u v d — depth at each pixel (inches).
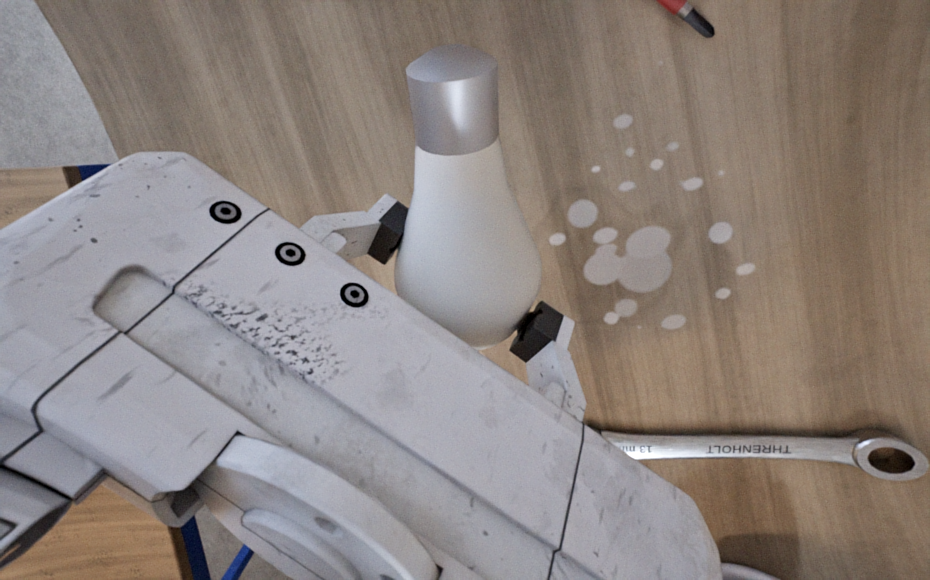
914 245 9.53
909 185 9.27
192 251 4.89
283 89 10.19
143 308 4.46
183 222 5.03
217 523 59.37
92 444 3.74
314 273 5.32
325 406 4.62
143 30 10.22
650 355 10.75
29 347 3.83
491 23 9.36
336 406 4.66
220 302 4.69
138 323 4.35
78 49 10.51
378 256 7.17
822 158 9.28
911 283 9.72
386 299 5.53
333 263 5.52
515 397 5.45
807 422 10.72
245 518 4.21
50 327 3.95
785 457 10.72
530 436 5.24
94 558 21.66
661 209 9.89
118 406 3.82
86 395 3.79
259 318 4.76
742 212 9.71
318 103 10.18
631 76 9.30
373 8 9.55
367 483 4.37
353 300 5.30
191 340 4.47
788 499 11.28
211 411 4.09
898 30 8.71
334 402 4.68
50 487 3.92
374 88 9.95
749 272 10.01
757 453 10.78
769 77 9.02
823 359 10.30
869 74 8.88
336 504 3.56
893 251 9.59
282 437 4.30
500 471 4.86
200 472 3.80
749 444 10.75
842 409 10.55
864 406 10.47
